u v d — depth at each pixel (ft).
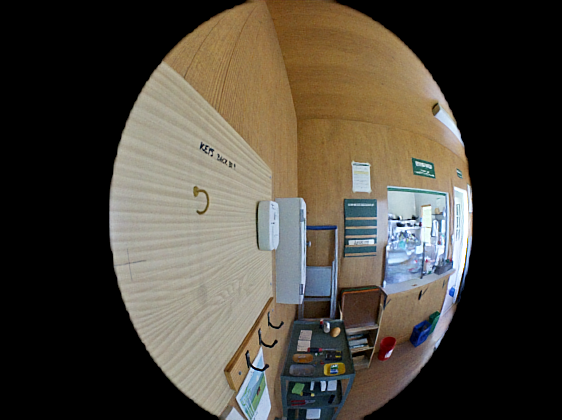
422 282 5.073
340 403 2.227
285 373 2.575
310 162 6.407
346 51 2.799
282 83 3.299
